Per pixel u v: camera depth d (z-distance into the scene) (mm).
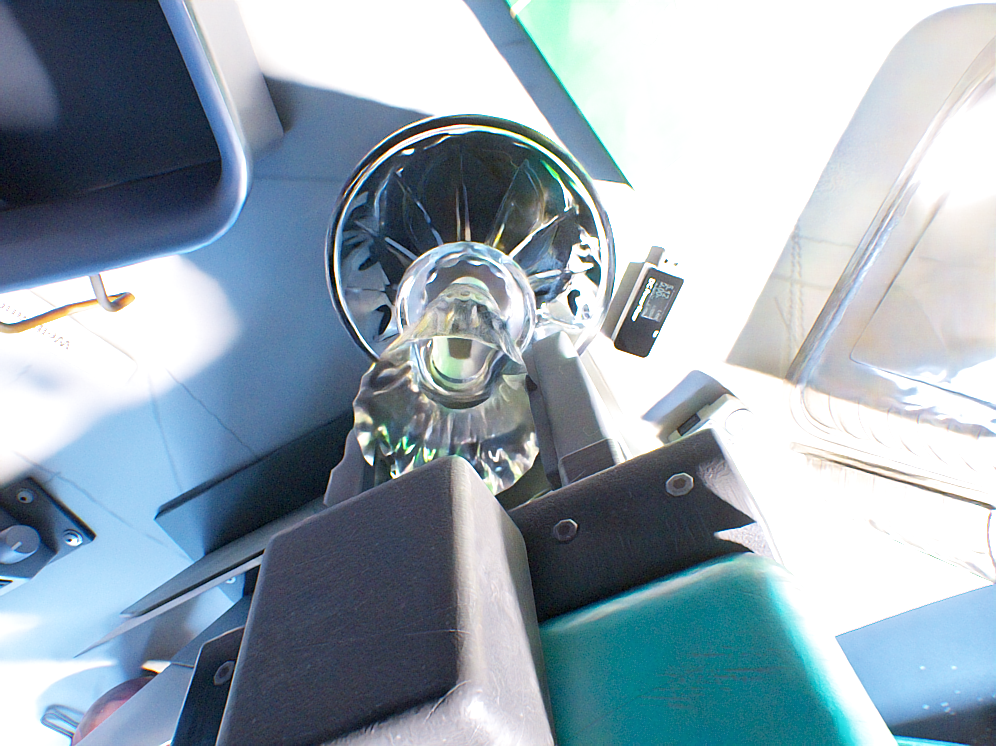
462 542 76
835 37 353
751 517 86
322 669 71
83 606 511
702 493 92
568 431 122
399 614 72
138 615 357
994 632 1569
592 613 86
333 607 77
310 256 399
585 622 85
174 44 350
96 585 503
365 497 89
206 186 293
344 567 81
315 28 350
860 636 1583
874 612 515
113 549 489
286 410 442
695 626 78
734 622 76
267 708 71
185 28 227
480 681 64
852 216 390
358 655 70
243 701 74
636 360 427
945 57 358
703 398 439
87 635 522
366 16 347
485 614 71
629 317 401
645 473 99
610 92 335
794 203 387
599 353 425
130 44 351
